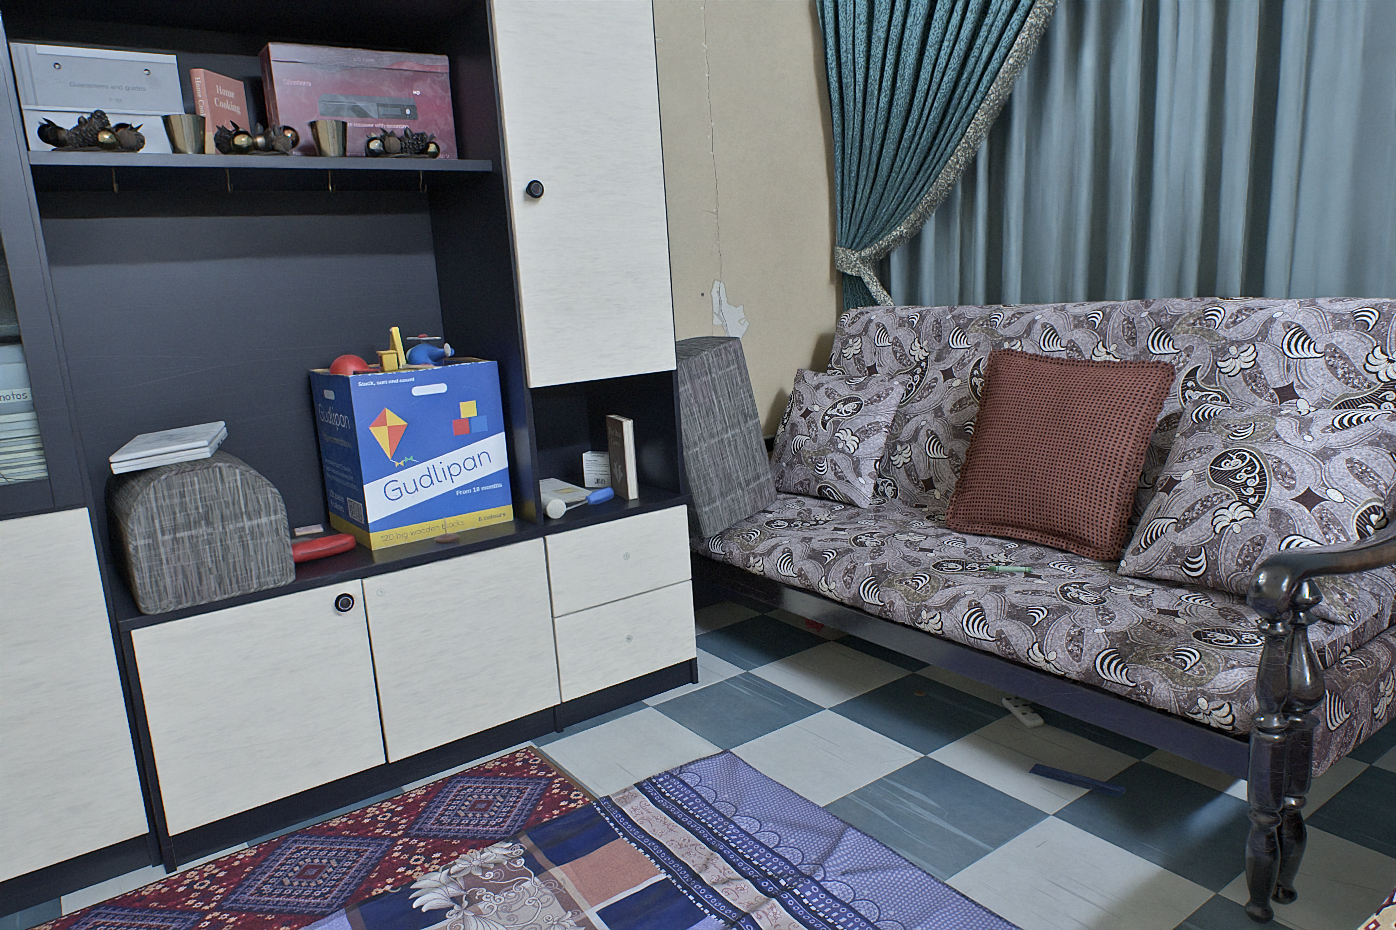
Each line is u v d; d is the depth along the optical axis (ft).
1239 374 6.414
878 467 8.496
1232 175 7.008
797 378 9.447
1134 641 5.309
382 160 6.108
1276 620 4.393
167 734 5.569
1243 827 5.510
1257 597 4.382
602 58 6.689
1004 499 7.096
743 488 8.229
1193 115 7.189
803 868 5.377
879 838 5.626
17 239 4.996
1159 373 6.762
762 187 9.602
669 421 7.570
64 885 5.561
